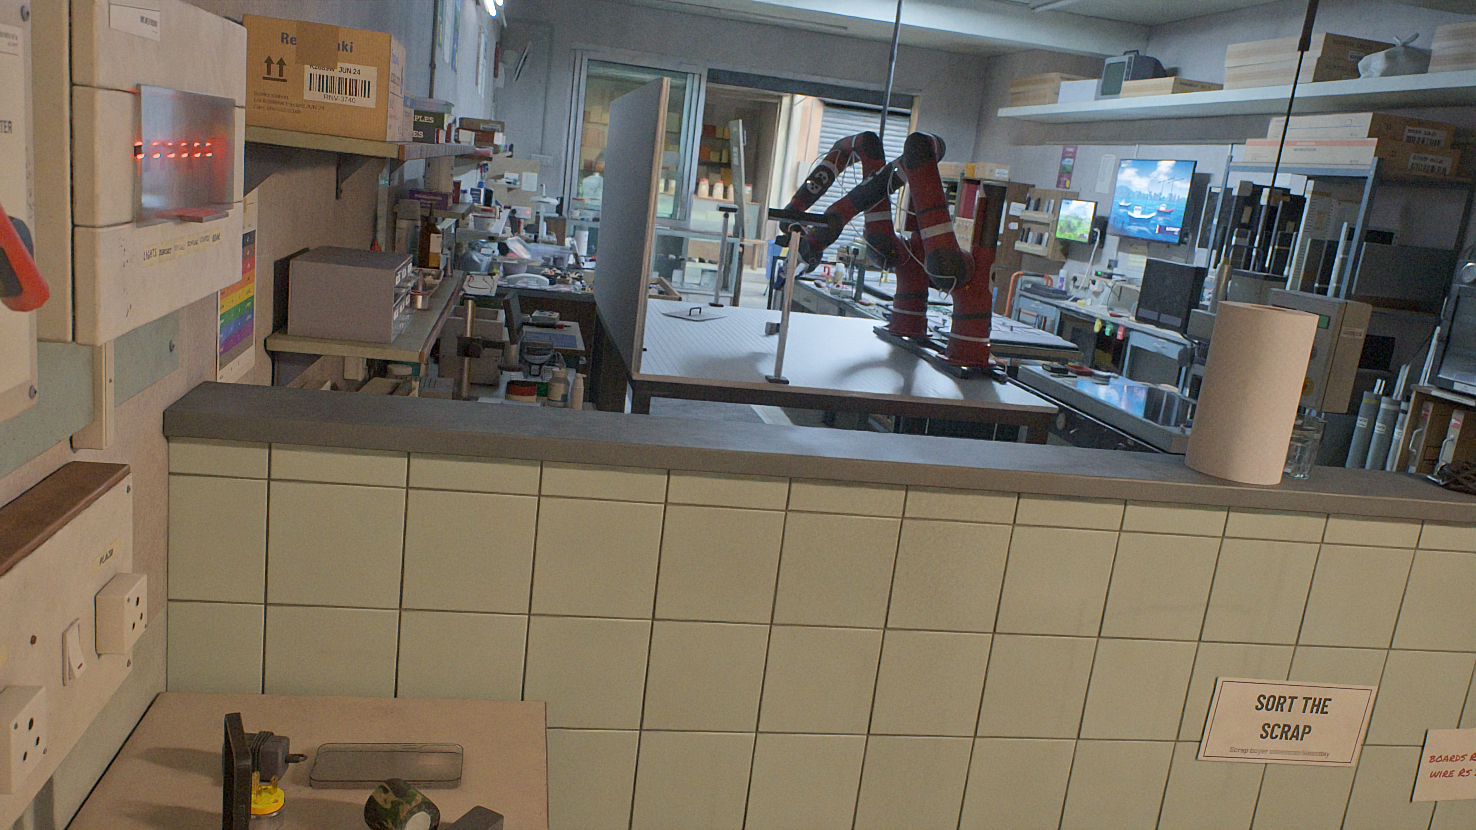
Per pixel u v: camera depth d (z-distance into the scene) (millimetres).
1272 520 1495
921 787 1501
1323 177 6305
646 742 1414
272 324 1700
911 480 1367
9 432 791
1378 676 1588
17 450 807
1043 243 9292
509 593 1335
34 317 621
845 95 11282
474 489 1298
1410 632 1579
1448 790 1657
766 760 1450
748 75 11070
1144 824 1580
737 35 10698
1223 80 7314
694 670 1401
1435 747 1634
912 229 4240
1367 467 5250
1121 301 8348
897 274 4332
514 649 1353
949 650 1458
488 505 1305
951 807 1517
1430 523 1540
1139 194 7933
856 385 3286
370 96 1354
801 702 1438
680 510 1347
